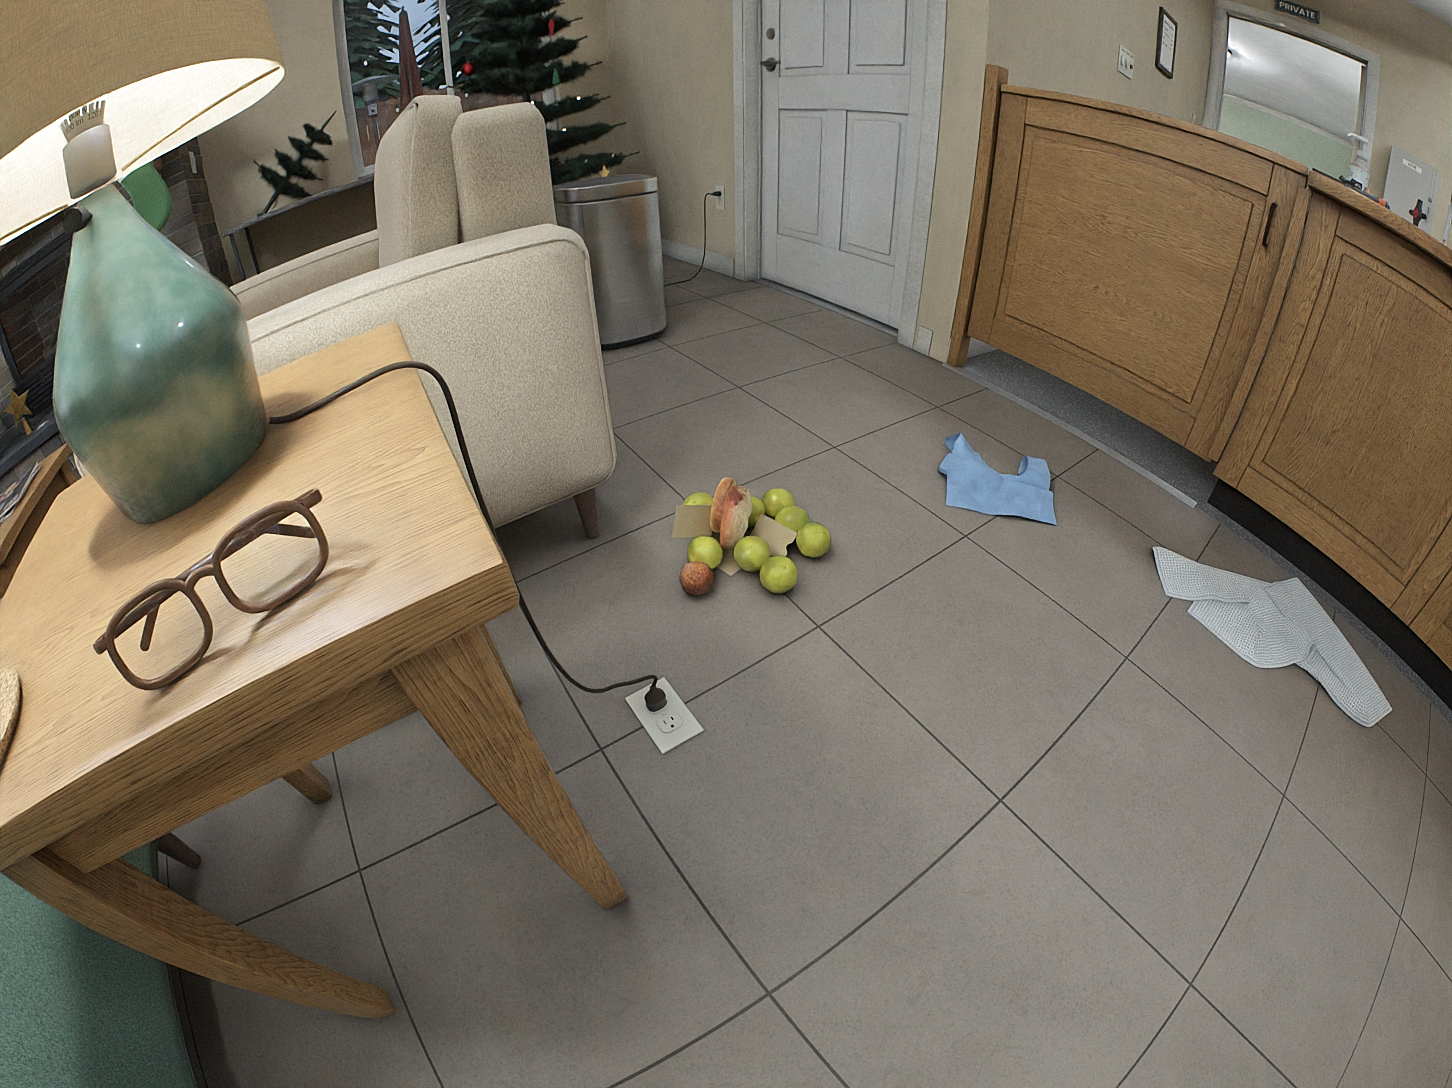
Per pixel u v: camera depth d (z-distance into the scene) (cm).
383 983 50.7
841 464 130.6
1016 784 72.3
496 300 69.4
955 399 156.9
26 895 17.1
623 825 69.9
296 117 170.1
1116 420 152.9
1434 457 59.0
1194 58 154.2
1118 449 139.8
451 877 62.8
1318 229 65.3
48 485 68.0
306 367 42.0
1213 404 108.0
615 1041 49.4
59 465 73.4
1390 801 55.3
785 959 57.1
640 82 233.0
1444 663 65.6
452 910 59.5
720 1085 45.9
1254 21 123.6
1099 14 112.8
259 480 27.9
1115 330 123.5
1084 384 138.7
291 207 166.7
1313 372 81.4
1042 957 54.0
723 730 80.8
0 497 59.4
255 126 158.6
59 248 97.5
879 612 97.1
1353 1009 32.4
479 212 70.3
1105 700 81.5
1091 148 102.9
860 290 202.0
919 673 87.5
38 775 11.6
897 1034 49.4
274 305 94.7
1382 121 94.1
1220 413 107.2
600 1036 49.7
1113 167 100.7
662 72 215.9
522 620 96.3
